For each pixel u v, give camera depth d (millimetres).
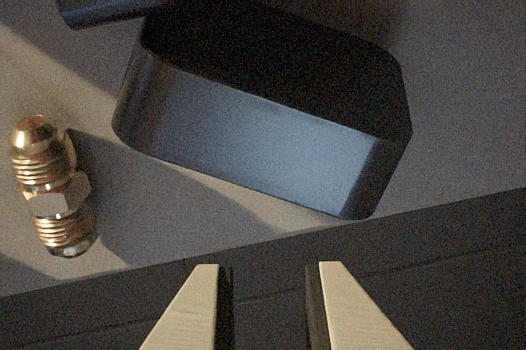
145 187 294
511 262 1341
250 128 229
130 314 1391
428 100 279
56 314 1394
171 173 291
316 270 163
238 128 230
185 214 297
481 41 271
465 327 1390
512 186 291
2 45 274
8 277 309
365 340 137
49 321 1399
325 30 267
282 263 1349
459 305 1374
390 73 259
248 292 1371
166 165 290
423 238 1327
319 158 233
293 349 1413
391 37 271
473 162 288
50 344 1417
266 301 1377
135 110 230
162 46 228
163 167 290
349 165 233
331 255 1341
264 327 1397
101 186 294
